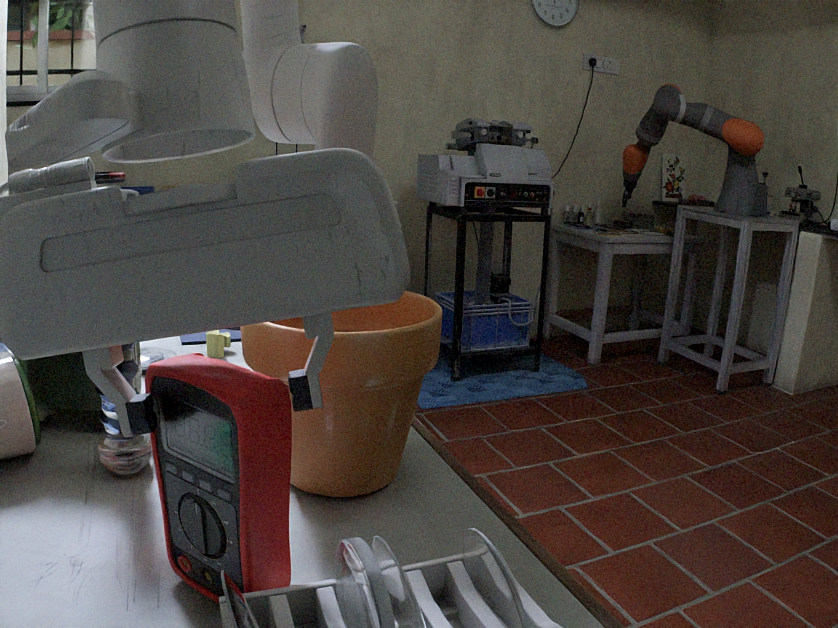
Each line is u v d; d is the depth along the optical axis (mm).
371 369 396
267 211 292
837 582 1460
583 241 3244
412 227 3236
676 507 1885
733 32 3491
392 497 450
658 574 1557
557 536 1743
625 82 3494
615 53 3425
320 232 293
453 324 2881
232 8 288
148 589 332
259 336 406
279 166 278
